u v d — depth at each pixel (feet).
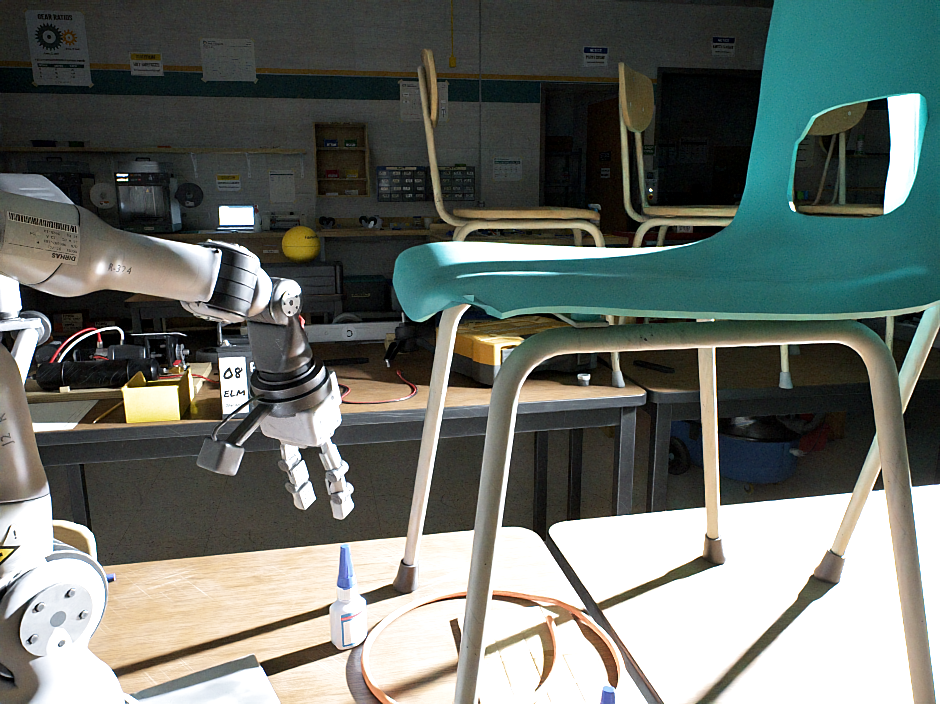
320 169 20.837
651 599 2.750
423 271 2.014
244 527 8.722
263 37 19.823
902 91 1.975
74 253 1.371
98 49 19.100
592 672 2.313
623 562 3.026
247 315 1.780
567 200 29.007
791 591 2.800
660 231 7.009
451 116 21.274
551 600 2.693
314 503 9.387
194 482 10.091
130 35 19.182
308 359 1.988
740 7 22.278
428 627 2.580
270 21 19.771
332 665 2.375
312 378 1.980
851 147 24.071
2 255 1.278
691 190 31.035
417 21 20.521
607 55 21.783
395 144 21.129
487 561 1.625
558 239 15.769
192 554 8.075
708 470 2.870
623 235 16.950
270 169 20.584
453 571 2.961
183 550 8.166
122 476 10.319
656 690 2.248
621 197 23.605
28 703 1.369
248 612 2.678
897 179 2.469
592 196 25.682
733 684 2.274
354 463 10.769
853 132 23.967
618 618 2.629
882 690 2.243
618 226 23.933
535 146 21.958
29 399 5.387
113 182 19.860
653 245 16.345
